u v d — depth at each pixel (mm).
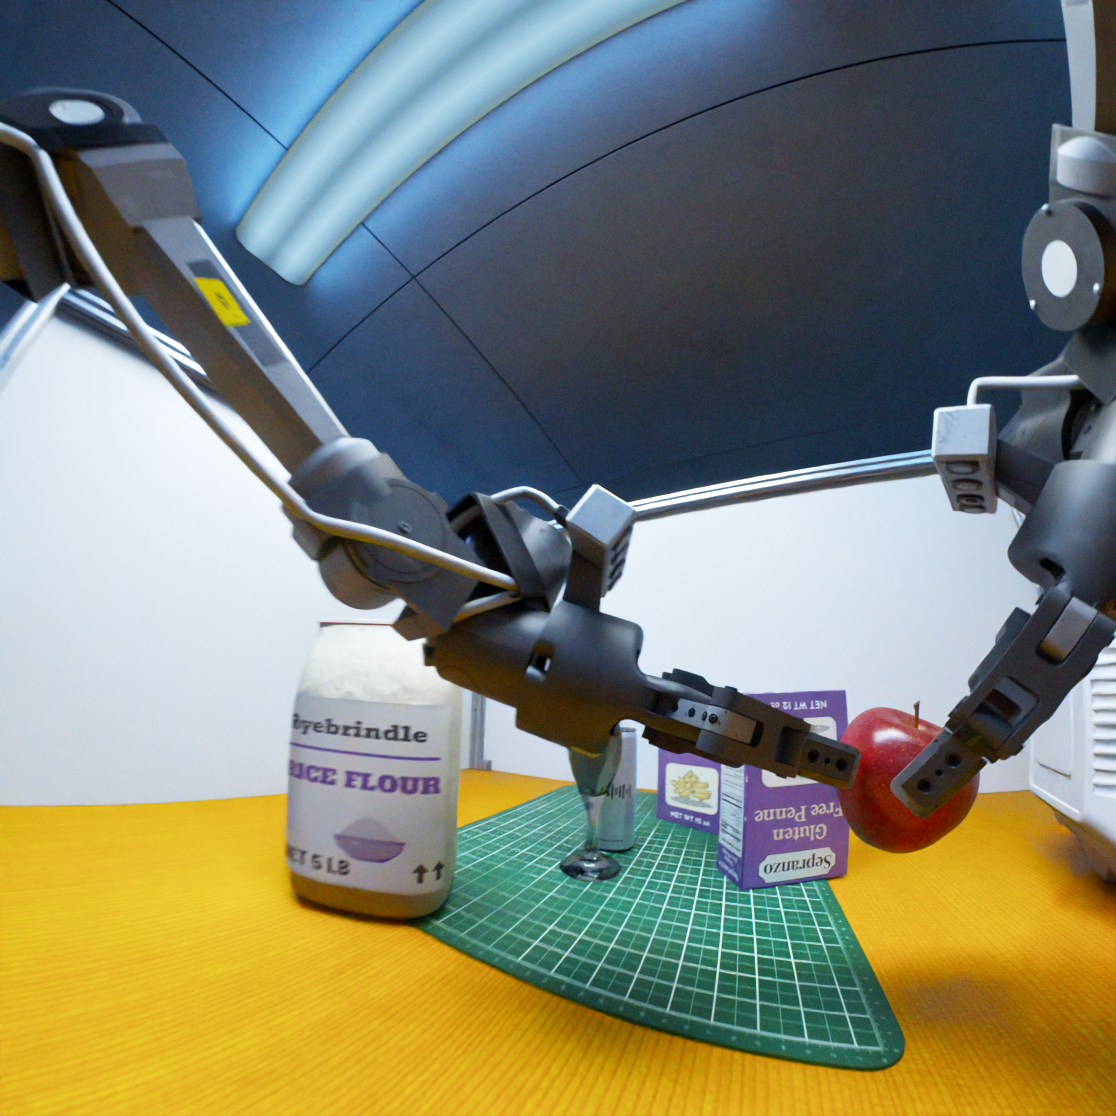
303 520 132
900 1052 81
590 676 155
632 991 167
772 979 157
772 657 656
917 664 497
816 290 678
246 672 519
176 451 433
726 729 115
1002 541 425
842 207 464
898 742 126
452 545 175
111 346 334
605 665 156
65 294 253
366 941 211
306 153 431
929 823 109
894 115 254
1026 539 87
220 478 494
